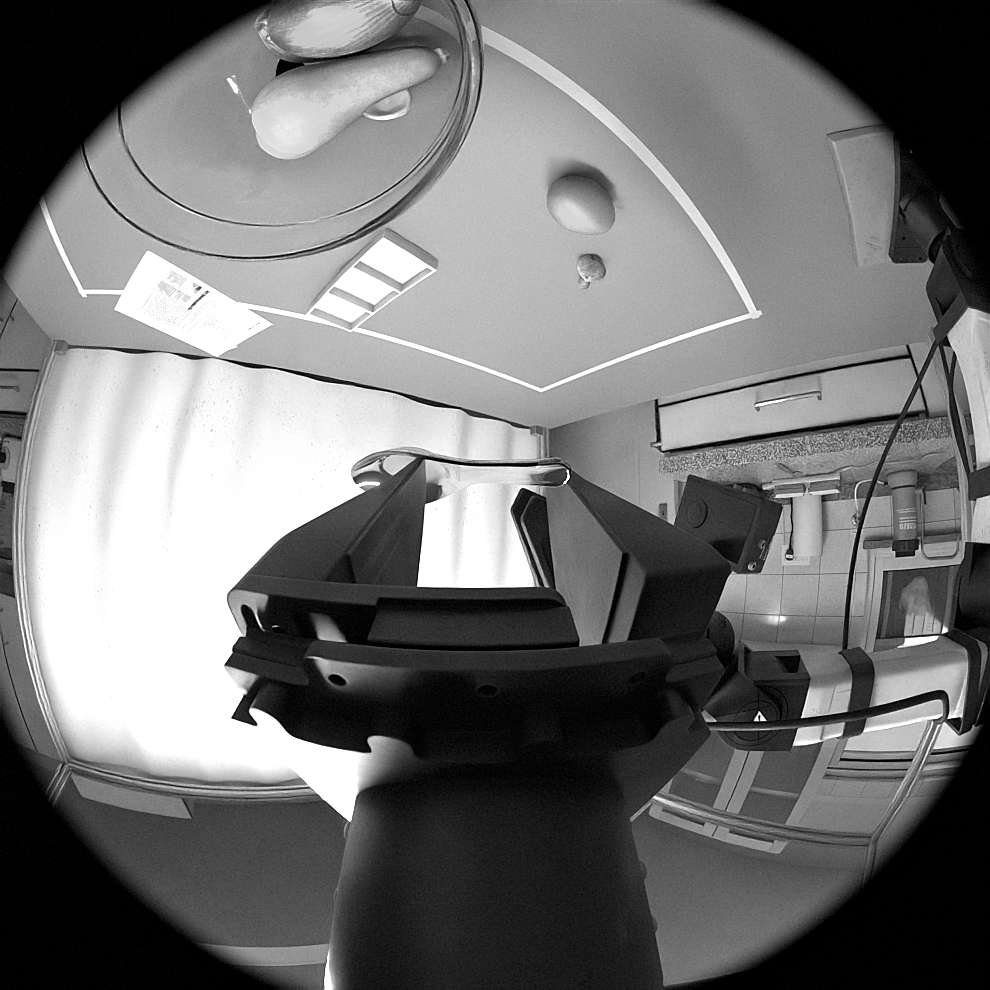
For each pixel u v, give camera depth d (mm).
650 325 474
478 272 391
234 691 512
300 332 505
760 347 455
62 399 283
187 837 468
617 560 65
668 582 55
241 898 317
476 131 180
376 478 156
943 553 376
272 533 625
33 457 231
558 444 1739
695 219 246
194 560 508
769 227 213
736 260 285
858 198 94
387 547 83
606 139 175
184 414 506
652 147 171
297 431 676
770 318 371
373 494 89
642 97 119
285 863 620
